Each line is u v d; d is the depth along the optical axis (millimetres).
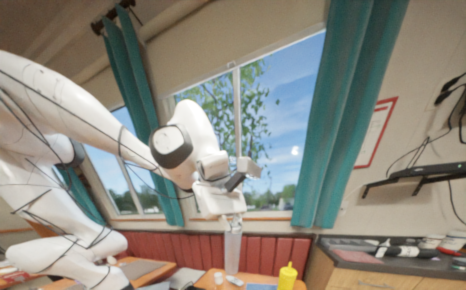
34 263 300
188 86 801
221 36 666
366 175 761
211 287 724
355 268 652
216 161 241
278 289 531
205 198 255
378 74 509
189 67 762
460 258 597
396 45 540
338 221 923
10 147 256
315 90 613
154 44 763
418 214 772
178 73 791
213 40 681
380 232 876
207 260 1397
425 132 622
